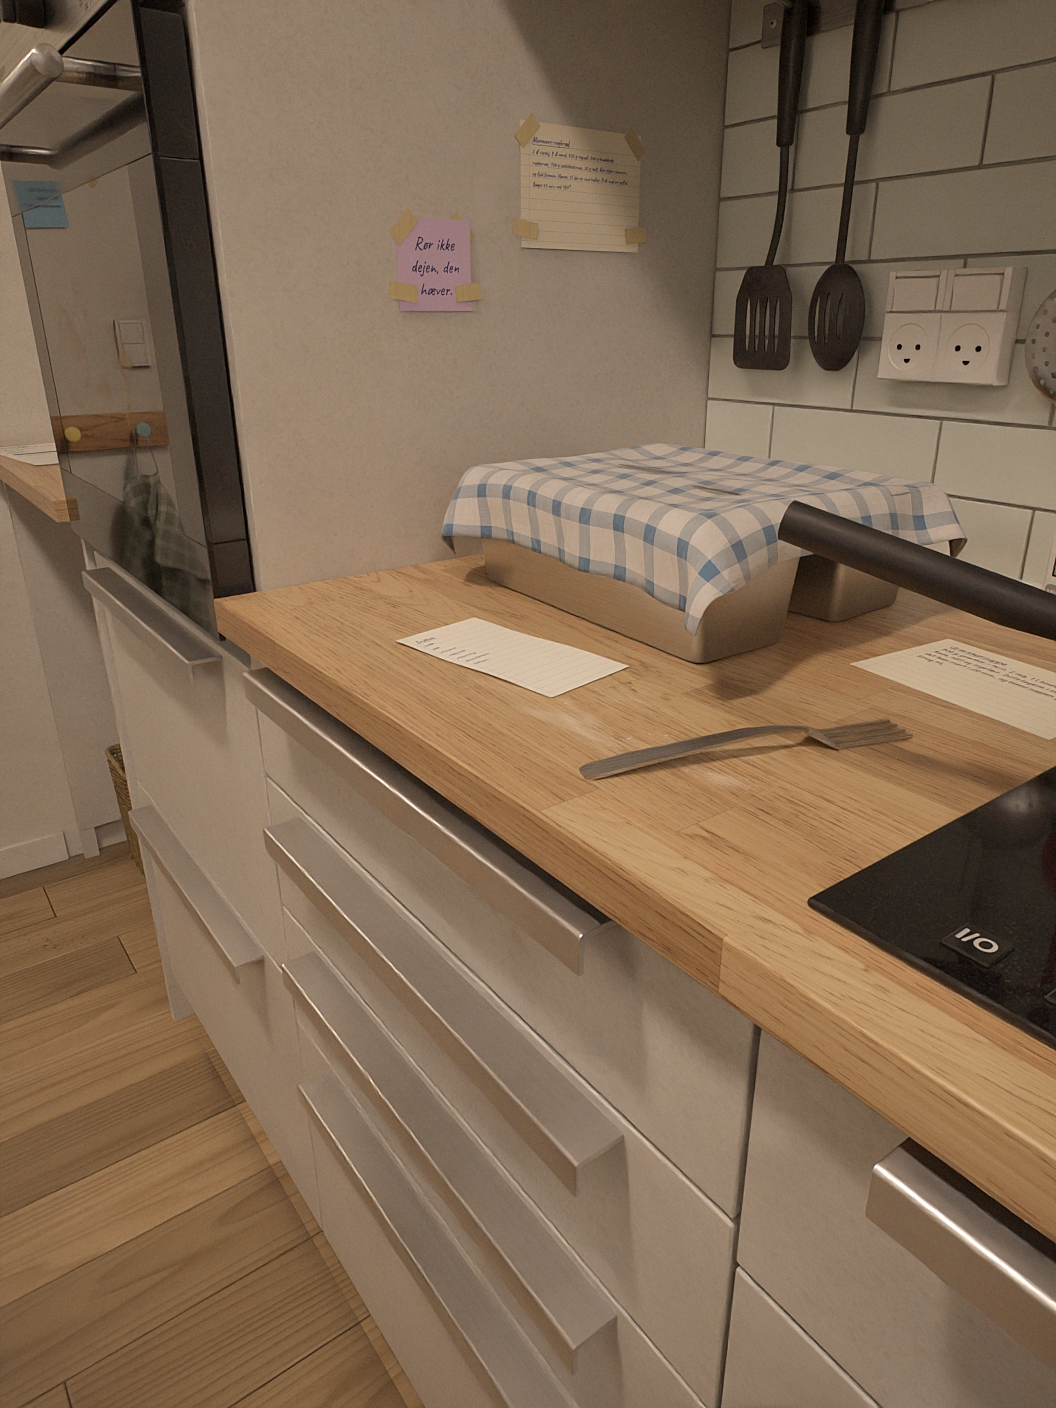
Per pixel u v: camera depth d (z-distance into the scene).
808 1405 0.434
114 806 2.105
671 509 0.636
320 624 0.746
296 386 0.803
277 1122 1.190
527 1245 0.610
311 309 0.791
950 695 0.601
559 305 0.936
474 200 0.849
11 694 1.937
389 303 0.830
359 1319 1.135
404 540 0.911
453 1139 0.688
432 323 0.860
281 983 1.019
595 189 0.918
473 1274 0.745
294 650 0.688
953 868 0.405
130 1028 1.601
